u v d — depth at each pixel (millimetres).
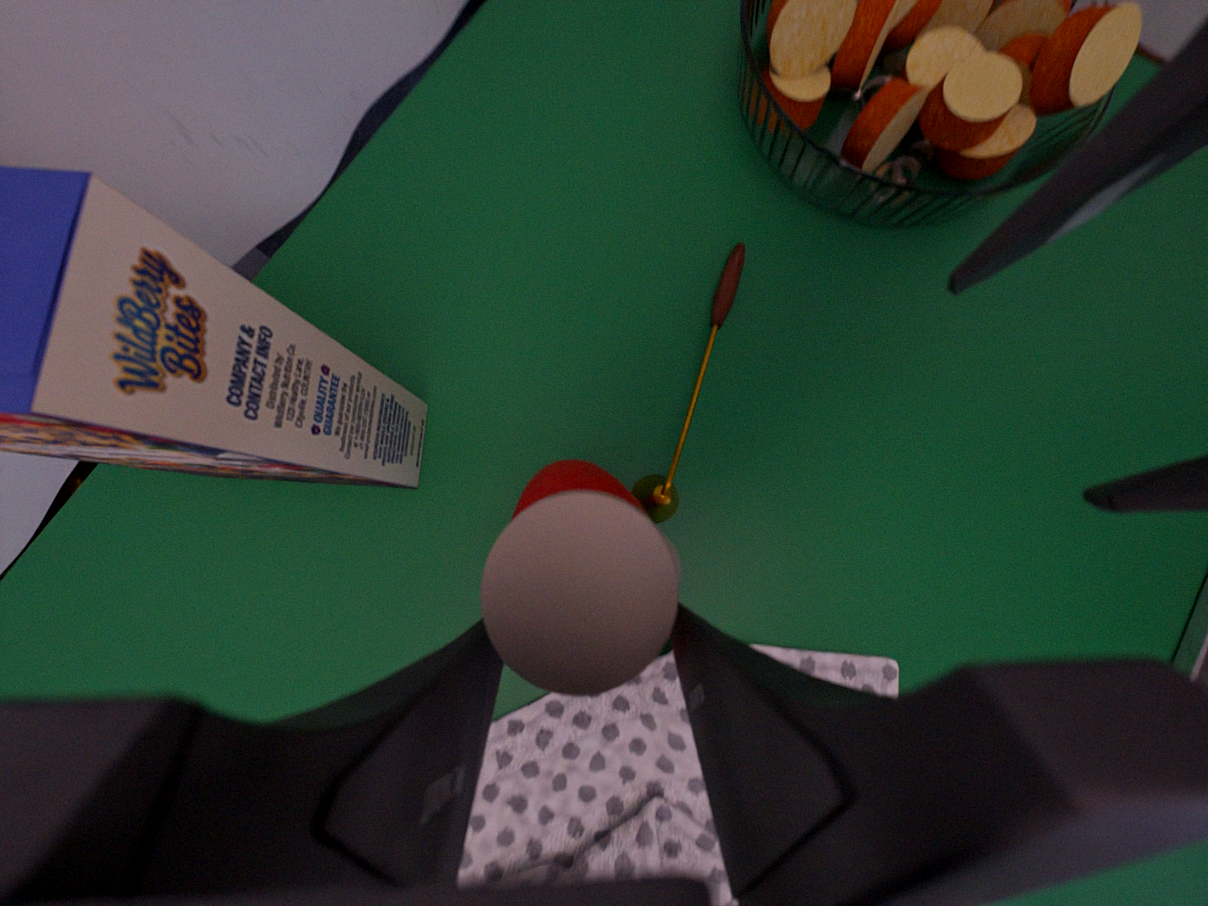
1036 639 286
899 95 277
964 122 284
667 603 108
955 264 323
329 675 272
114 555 279
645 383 304
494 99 334
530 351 306
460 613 279
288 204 306
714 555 288
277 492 287
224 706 268
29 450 175
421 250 315
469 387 301
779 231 324
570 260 316
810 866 62
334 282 309
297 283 309
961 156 304
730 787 92
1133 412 310
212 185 267
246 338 146
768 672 82
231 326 140
